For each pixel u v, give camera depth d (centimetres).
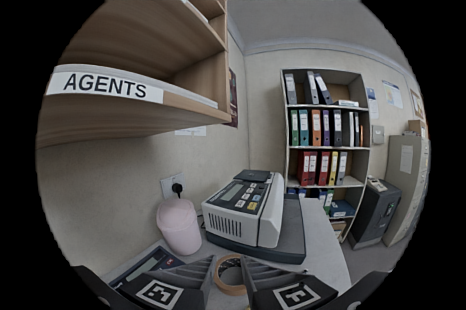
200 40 11.3
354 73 51.6
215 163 68.3
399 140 36.3
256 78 122.9
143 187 27.6
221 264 18.6
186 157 46.2
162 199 33.9
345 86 77.0
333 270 11.6
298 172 105.2
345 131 73.4
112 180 18.7
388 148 57.6
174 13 5.6
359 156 72.4
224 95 15.4
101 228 12.5
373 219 43.2
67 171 7.0
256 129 132.8
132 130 13.5
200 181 54.9
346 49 61.7
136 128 12.6
